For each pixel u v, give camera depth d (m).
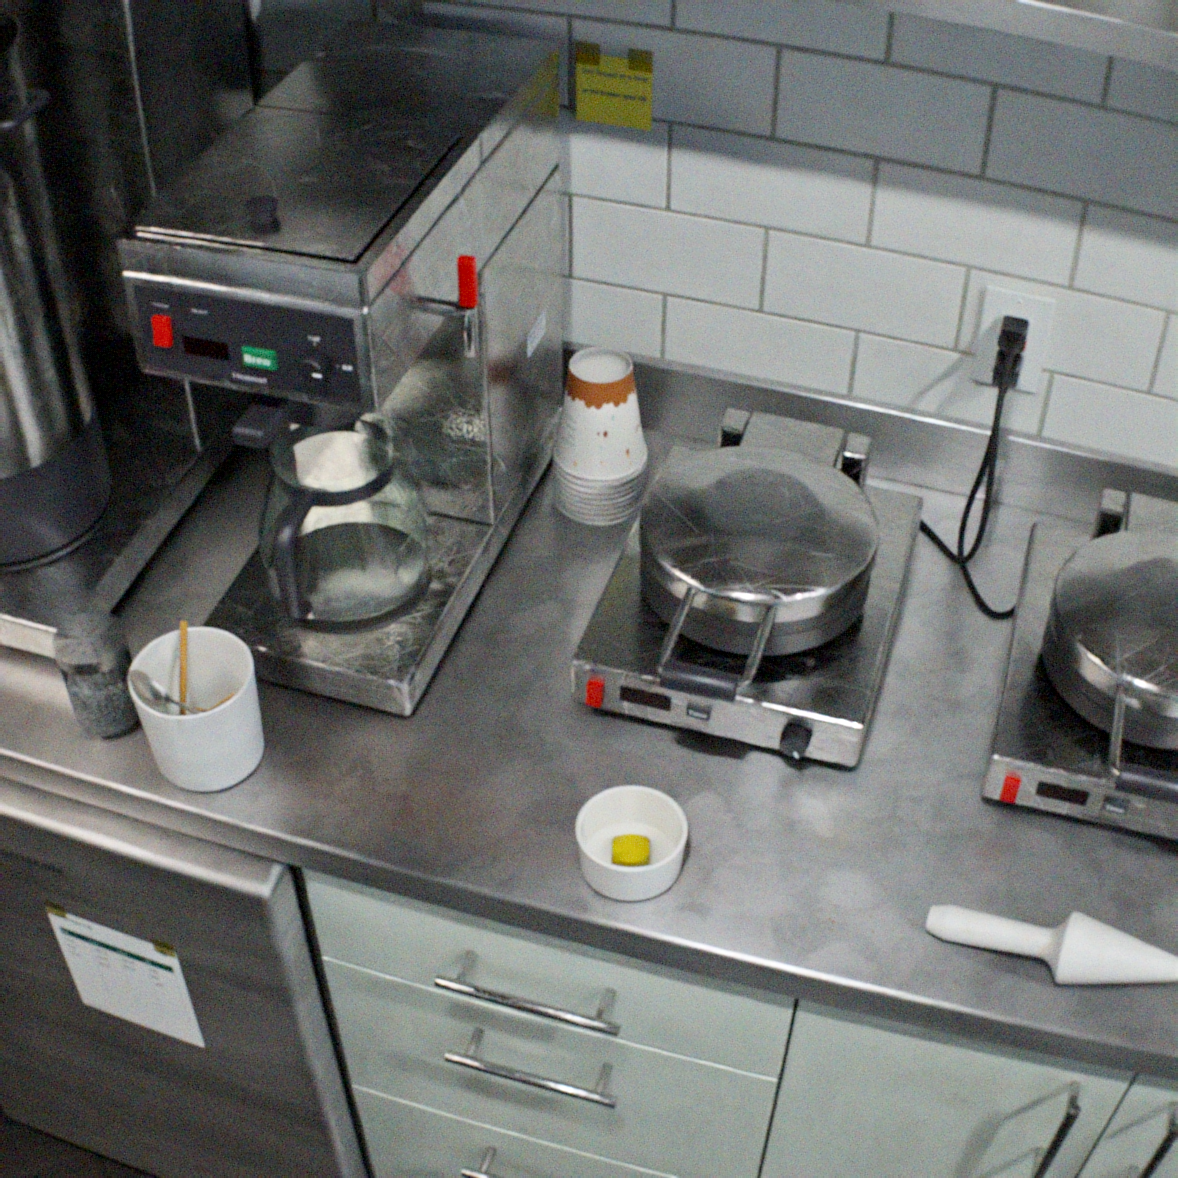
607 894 1.321
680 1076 1.477
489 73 1.366
